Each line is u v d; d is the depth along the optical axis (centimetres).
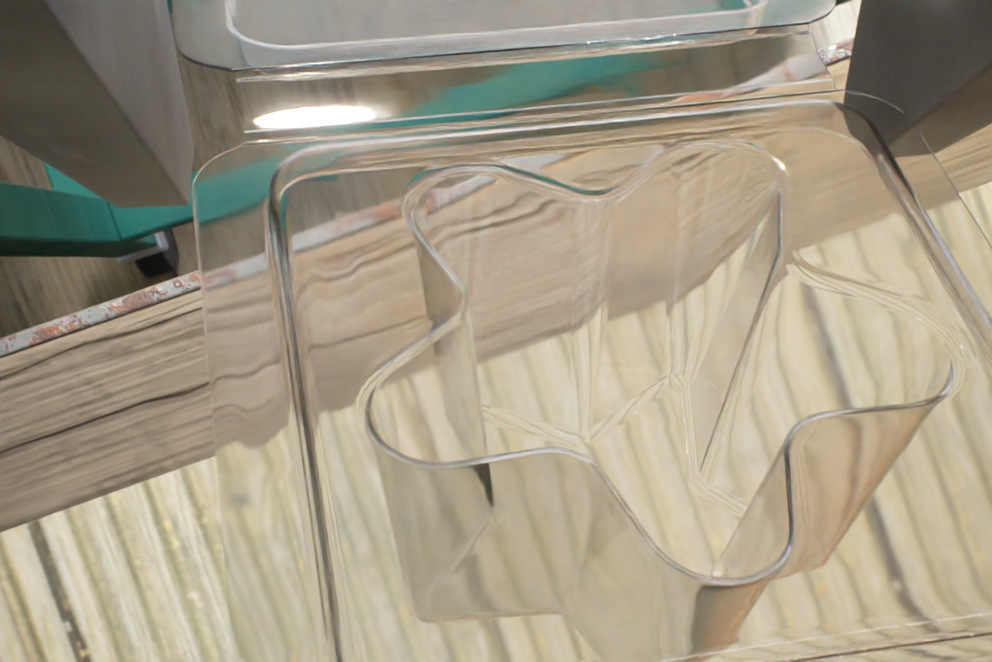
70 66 9.7
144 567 31.5
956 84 12.2
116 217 100.2
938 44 12.5
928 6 12.7
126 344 31.4
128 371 31.4
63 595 31.5
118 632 31.5
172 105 13.3
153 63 12.4
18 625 31.5
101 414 31.4
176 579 31.5
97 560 31.4
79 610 31.5
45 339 31.6
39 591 31.5
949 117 13.0
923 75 12.8
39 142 11.4
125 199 13.4
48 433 31.4
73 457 31.5
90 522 31.4
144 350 31.4
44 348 31.4
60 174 100.0
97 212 96.8
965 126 13.4
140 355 31.4
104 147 11.7
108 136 11.3
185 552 31.5
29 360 31.4
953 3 12.1
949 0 12.2
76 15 9.4
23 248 84.4
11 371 31.4
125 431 31.5
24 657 31.5
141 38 11.9
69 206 90.7
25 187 83.1
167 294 31.5
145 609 31.5
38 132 11.1
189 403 31.4
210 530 31.4
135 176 12.6
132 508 31.4
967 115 13.0
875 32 14.0
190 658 31.6
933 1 12.5
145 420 31.4
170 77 13.4
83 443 31.5
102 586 31.5
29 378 31.4
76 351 31.4
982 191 31.3
